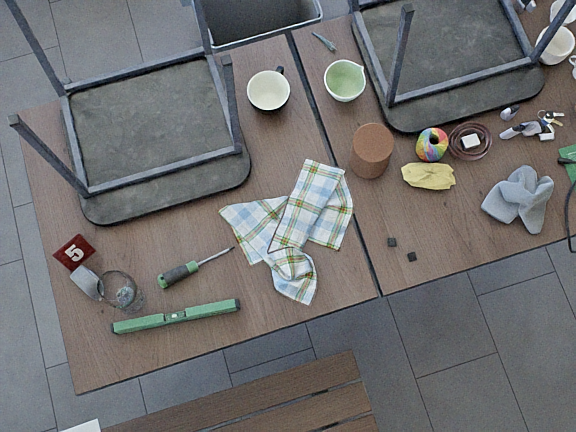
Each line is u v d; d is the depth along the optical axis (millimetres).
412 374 2332
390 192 1718
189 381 2337
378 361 2346
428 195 1714
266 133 1772
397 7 1831
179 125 1747
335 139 1760
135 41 2706
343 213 1705
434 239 1682
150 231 1697
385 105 1752
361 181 1727
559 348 2349
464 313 2387
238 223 1696
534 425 2280
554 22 1606
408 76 1773
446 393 2313
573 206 1700
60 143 1768
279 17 2347
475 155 1732
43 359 2365
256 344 2368
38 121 1787
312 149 1758
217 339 1618
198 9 1673
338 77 1780
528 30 1840
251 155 1754
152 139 1736
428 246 1677
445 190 1717
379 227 1693
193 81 1783
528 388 2314
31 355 2369
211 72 1769
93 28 2725
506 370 2331
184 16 2734
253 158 1752
